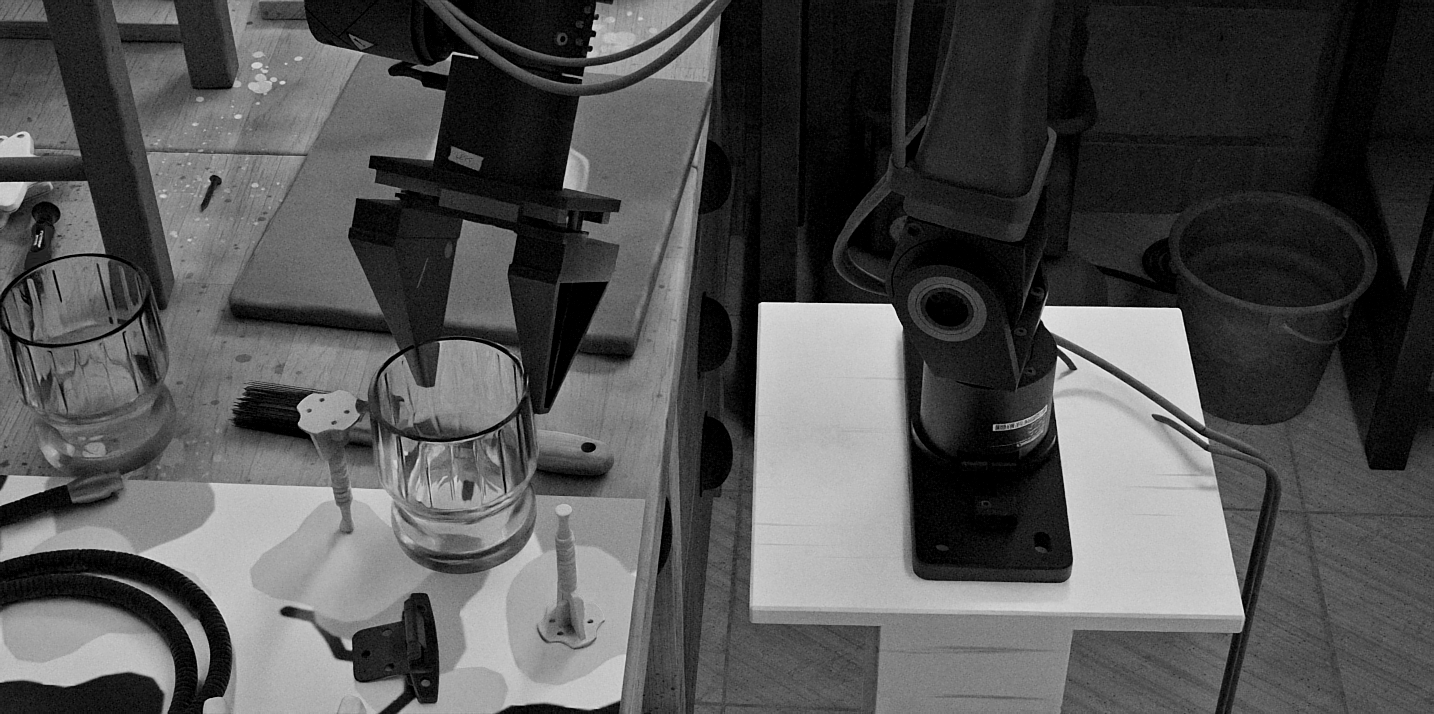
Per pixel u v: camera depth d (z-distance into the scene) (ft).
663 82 4.437
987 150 3.022
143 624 3.347
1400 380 7.566
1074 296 7.946
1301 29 8.443
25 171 3.781
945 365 3.253
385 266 3.262
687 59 4.587
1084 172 8.968
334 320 3.898
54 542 3.489
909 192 3.111
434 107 4.380
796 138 7.066
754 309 8.643
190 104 4.487
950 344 3.223
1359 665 7.146
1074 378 3.634
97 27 3.555
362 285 3.935
